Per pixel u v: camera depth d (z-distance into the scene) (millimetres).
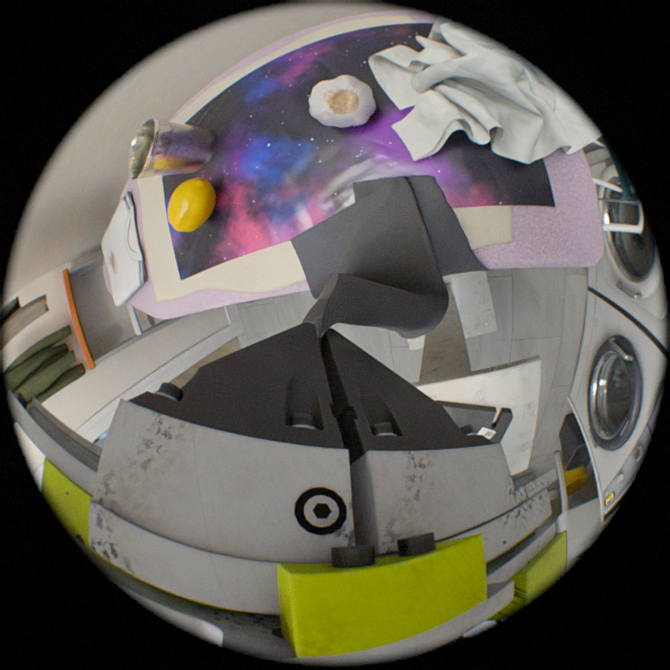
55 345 454
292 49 115
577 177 88
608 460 325
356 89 105
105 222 475
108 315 727
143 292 369
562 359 840
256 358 62
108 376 708
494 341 980
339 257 206
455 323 580
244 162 198
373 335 1212
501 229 146
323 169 178
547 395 936
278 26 90
